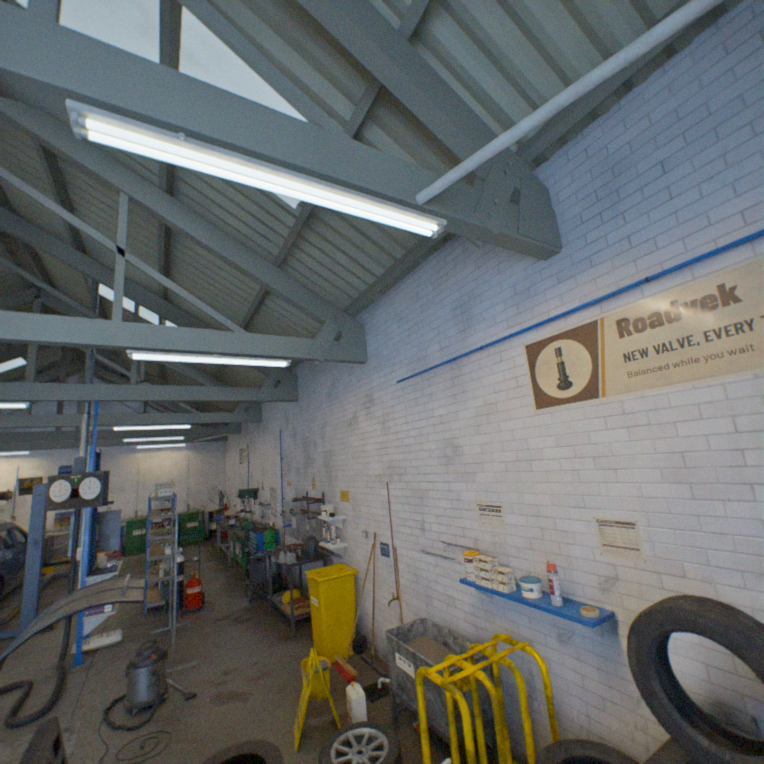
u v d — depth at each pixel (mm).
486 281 3010
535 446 2576
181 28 2631
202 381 6293
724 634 1362
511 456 2749
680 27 1161
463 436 3188
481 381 3027
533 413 2597
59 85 1165
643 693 1583
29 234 5512
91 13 2775
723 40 1758
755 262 1641
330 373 5732
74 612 1549
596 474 2212
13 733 3495
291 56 2569
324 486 5814
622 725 2053
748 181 1669
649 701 1561
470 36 2158
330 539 5558
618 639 2083
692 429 1820
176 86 1358
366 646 4408
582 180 2337
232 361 3908
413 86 2066
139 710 3674
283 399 6872
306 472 6537
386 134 2813
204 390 6240
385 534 4229
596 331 2234
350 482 5034
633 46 1224
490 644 2503
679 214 1890
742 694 1640
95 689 4124
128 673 3687
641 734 1973
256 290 5299
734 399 1690
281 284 4353
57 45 1187
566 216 2424
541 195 2478
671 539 1882
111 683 4218
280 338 4202
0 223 5370
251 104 1502
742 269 1677
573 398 2347
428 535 3561
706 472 1769
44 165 4271
